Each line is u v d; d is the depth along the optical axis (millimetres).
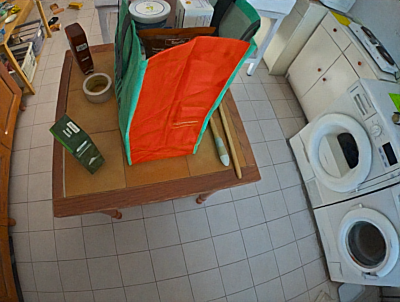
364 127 977
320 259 1352
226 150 704
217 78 409
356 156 1410
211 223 1328
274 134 1704
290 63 1862
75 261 1061
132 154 564
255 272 1246
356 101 1004
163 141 553
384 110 876
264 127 1711
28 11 1767
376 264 886
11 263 886
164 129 516
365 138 952
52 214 1136
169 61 315
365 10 1227
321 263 1340
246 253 1288
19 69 1148
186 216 1316
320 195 1392
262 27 1871
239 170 668
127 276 1098
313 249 1375
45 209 1135
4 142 1000
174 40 328
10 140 1072
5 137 1014
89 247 1116
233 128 744
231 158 696
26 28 1703
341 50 1271
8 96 1053
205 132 716
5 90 1012
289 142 1704
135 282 1093
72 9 1925
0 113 963
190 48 320
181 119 504
